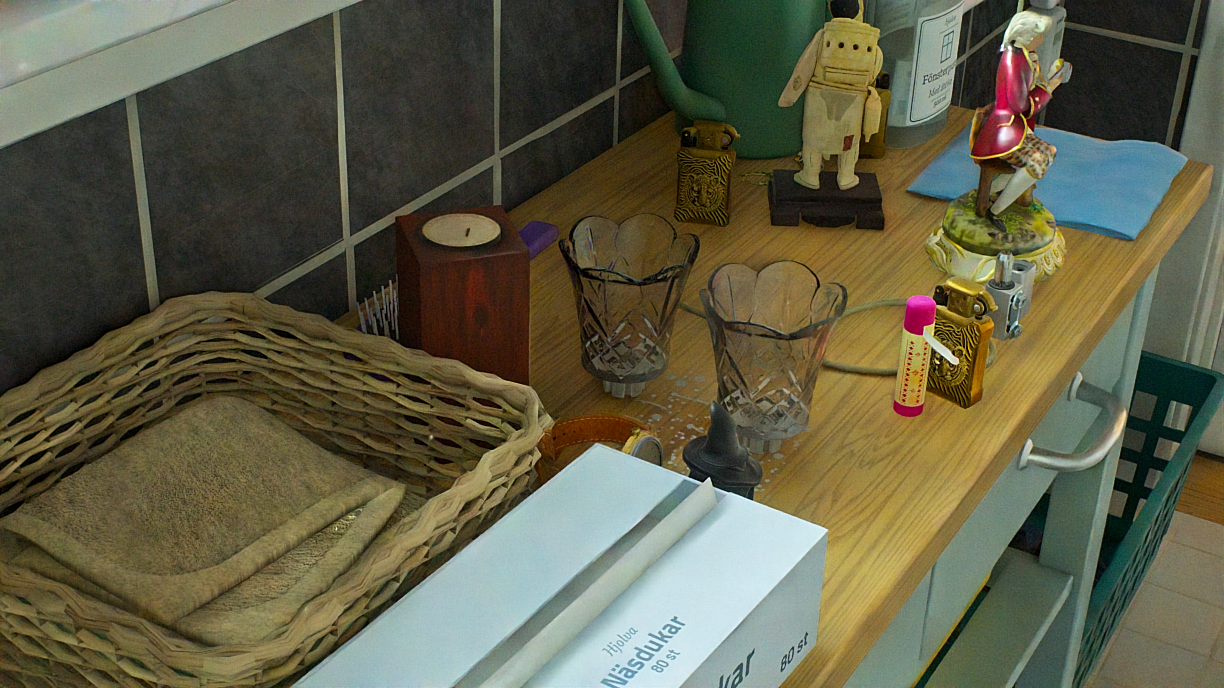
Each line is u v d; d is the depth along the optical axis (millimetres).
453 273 825
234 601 699
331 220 984
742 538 723
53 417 797
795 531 729
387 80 993
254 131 904
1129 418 2056
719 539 722
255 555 718
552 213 1142
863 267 1086
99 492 746
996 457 909
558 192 1171
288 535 730
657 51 1118
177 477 763
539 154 1165
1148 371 2024
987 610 1350
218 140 882
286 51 908
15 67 632
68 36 650
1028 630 1330
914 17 1486
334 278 1002
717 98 1214
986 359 932
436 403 819
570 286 1052
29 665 688
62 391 797
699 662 653
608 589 682
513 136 1130
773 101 1208
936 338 934
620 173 1202
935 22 1211
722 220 1129
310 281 983
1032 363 986
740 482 777
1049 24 1030
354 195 996
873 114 1115
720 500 755
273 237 943
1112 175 1206
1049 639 1435
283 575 715
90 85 780
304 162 948
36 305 805
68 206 805
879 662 920
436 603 679
